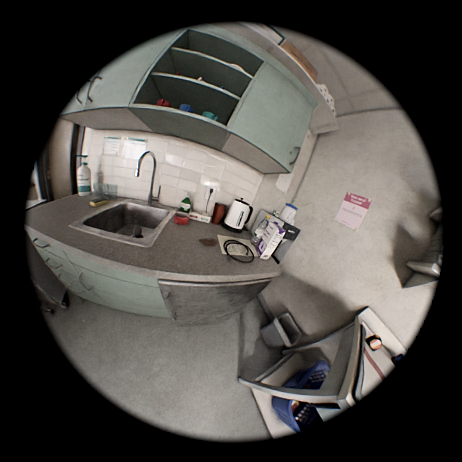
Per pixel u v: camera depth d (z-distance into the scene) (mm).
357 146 282
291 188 912
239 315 877
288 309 747
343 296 372
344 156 420
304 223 837
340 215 517
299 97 201
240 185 746
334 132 430
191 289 295
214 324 707
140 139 324
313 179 756
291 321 627
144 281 262
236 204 614
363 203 342
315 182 737
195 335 551
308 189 815
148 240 280
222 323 741
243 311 937
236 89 226
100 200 251
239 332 694
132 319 393
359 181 350
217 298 387
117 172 358
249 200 840
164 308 408
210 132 333
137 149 353
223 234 575
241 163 652
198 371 285
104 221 264
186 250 335
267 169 607
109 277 196
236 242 546
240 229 687
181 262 277
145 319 463
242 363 413
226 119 379
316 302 541
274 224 449
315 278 624
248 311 953
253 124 293
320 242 659
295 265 844
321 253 632
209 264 322
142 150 373
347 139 340
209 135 365
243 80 160
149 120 209
